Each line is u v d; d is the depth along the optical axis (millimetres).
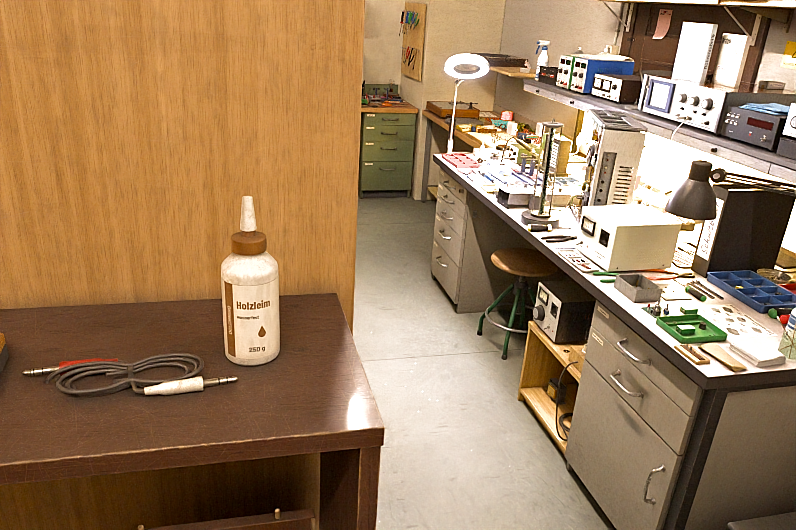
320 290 755
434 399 2853
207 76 633
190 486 824
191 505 837
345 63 659
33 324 648
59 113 616
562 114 4345
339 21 641
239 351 589
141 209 670
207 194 680
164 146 650
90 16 589
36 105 609
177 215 681
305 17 632
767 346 1733
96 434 496
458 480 2377
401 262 4311
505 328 3177
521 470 2447
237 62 634
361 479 544
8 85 596
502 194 2902
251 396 554
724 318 1942
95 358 574
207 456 497
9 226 647
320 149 688
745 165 2141
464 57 2961
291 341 645
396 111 5325
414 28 5256
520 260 3179
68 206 652
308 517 691
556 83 3426
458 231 3509
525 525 2188
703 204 1878
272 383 574
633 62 3178
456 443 2576
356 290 3863
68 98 613
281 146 678
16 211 643
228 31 621
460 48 5215
